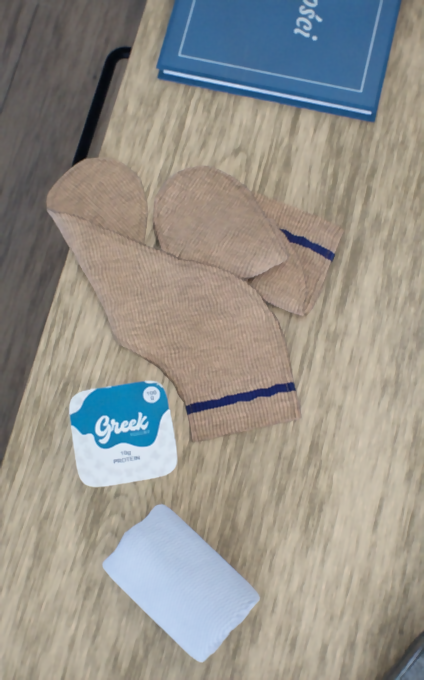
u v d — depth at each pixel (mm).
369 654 723
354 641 725
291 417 764
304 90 821
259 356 777
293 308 779
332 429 765
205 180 816
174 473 758
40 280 1610
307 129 830
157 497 753
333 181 818
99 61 1711
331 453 761
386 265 799
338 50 830
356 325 786
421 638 699
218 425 763
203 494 754
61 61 1712
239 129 831
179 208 809
